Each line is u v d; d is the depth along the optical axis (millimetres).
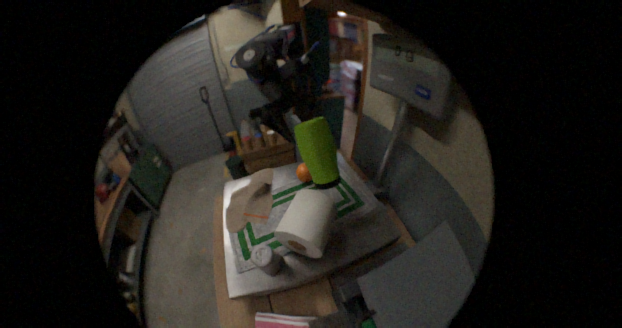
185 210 1693
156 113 1522
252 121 2111
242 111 2147
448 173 232
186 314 896
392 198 469
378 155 482
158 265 1198
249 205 416
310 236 244
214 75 1514
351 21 4698
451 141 199
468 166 170
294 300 325
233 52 1405
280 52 227
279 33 202
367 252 309
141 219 1443
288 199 423
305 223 254
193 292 1046
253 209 408
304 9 641
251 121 2132
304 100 287
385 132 409
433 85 138
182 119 1804
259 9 947
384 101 357
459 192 209
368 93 406
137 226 1304
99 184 785
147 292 961
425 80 149
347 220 363
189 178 2124
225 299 329
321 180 290
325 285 342
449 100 131
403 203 419
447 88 115
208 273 1175
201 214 1629
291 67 184
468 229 187
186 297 1007
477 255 148
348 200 402
